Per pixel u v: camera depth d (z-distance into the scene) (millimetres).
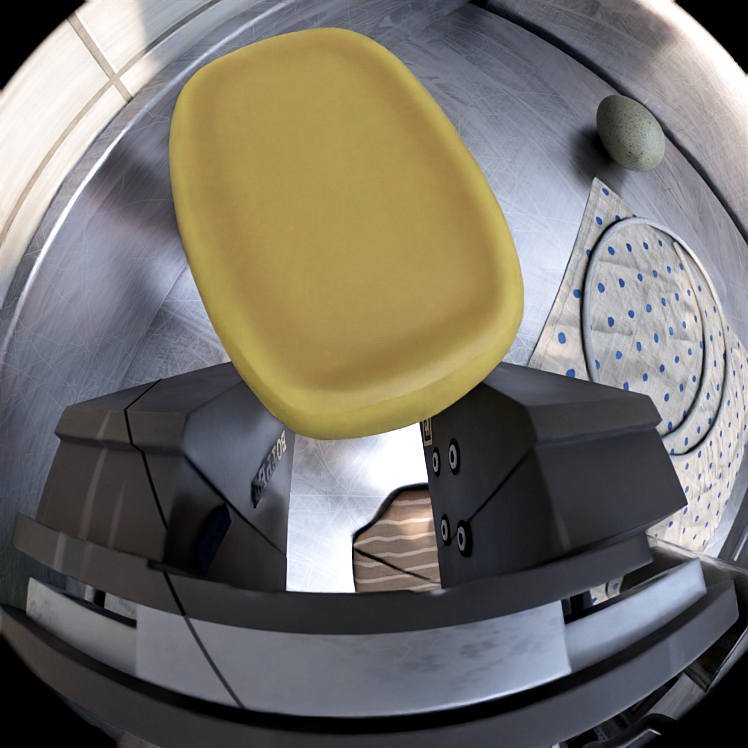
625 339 193
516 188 192
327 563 173
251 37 90
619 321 193
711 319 205
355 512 175
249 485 59
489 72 197
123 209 102
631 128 154
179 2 55
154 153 98
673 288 201
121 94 72
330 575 172
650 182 206
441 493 83
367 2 120
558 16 177
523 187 192
